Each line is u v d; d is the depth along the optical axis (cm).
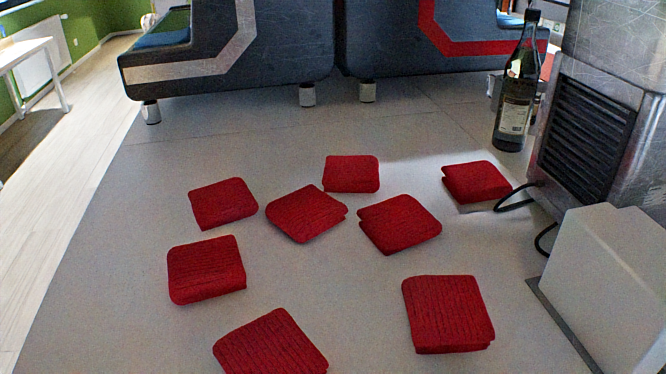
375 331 48.0
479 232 63.3
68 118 337.0
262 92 119.6
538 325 47.4
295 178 78.3
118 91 392.2
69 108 358.3
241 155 86.6
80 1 505.5
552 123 62.1
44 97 390.9
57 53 416.9
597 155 53.2
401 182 76.3
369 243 61.8
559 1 313.9
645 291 34.5
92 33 544.7
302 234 60.1
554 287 48.8
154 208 70.5
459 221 65.8
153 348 45.7
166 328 48.4
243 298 52.8
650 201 52.2
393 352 45.4
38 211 217.0
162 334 47.6
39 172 256.0
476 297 47.9
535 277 53.9
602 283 40.3
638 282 35.4
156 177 79.6
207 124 101.0
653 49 41.2
